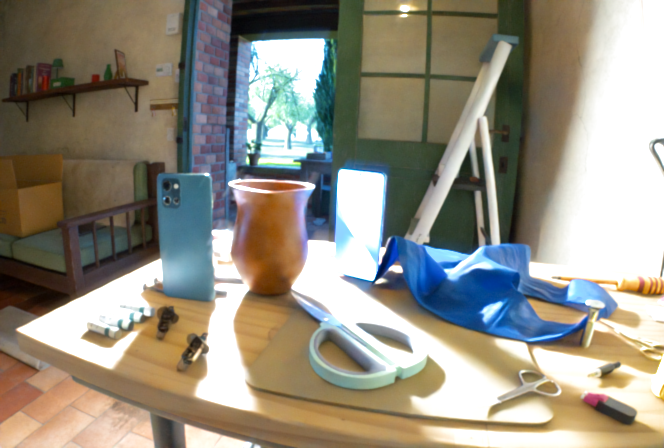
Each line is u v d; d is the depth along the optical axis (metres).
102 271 1.962
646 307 0.458
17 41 2.570
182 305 0.444
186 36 2.141
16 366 1.385
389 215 2.011
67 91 2.325
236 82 5.303
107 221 2.383
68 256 1.719
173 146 2.399
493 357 0.351
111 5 2.301
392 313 0.449
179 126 2.268
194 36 2.186
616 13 0.779
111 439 1.118
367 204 0.528
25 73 2.364
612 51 0.835
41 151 2.697
